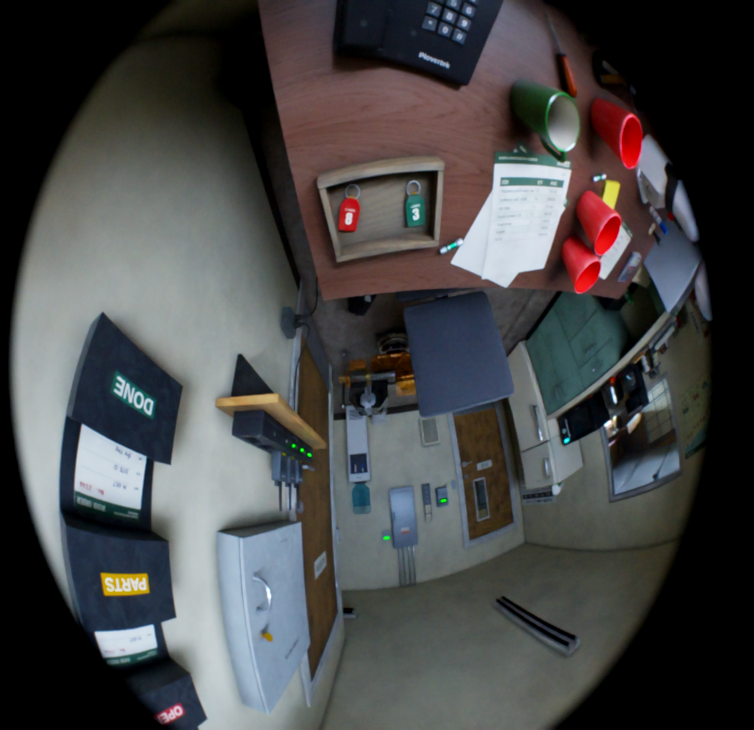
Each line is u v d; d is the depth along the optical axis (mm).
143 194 199
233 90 350
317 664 646
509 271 445
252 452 634
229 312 566
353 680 765
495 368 757
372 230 365
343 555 2666
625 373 772
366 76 166
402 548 2652
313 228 357
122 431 157
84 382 97
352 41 105
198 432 395
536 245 371
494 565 2140
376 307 1660
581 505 1350
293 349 1146
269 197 836
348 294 499
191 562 267
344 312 1677
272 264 907
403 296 924
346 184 293
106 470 132
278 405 481
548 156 204
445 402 776
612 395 898
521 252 395
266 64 395
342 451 3319
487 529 2585
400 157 262
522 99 130
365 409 1773
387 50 127
